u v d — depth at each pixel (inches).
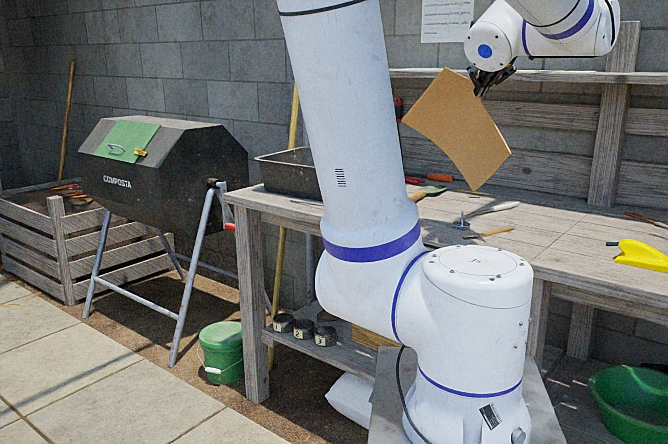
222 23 108.63
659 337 71.40
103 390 88.85
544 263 50.50
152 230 130.89
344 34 26.24
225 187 94.70
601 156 67.28
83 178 105.37
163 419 81.69
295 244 110.64
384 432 33.80
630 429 56.06
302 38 26.74
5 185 183.29
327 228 32.95
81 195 131.33
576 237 57.40
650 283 46.00
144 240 129.84
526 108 73.75
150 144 93.55
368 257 31.79
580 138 71.64
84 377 92.44
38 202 126.87
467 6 76.72
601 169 67.64
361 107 28.06
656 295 44.30
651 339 72.08
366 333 76.52
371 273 32.37
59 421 81.45
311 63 27.21
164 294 124.34
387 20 85.33
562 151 73.47
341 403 79.22
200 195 96.17
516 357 30.13
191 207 95.11
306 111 29.32
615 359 75.68
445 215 65.43
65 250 115.57
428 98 56.57
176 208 92.67
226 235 124.34
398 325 32.18
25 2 157.59
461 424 30.67
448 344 29.90
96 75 142.89
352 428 79.64
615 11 36.79
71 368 95.12
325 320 83.83
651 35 63.99
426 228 60.78
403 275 32.24
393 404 36.47
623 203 69.53
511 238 57.25
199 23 112.90
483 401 30.22
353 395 77.85
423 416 32.04
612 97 64.96
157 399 86.42
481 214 65.74
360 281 32.88
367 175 29.85
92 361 97.22
